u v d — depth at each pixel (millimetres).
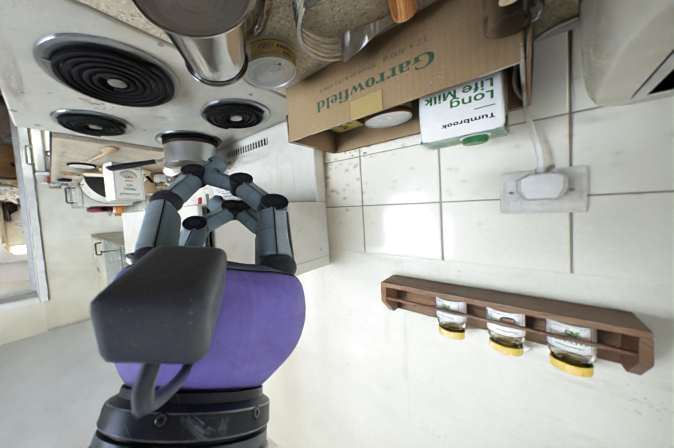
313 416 743
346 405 650
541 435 383
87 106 515
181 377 60
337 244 618
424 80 289
